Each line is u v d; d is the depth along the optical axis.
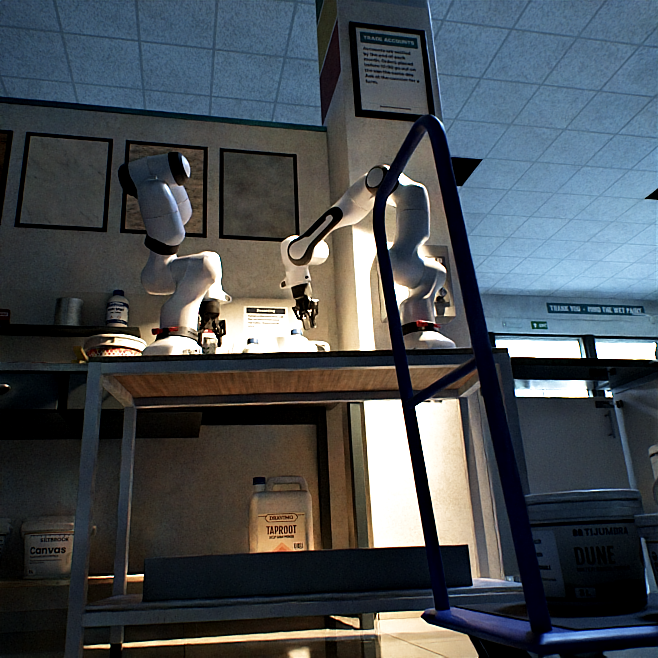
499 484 3.061
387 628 2.094
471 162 7.197
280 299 3.079
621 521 1.017
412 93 3.187
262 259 3.163
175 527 2.674
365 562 1.631
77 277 2.953
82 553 1.530
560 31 5.403
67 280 2.939
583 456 3.194
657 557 0.895
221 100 6.055
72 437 2.569
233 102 6.088
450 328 2.807
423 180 3.045
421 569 1.632
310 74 5.769
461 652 1.582
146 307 2.938
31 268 2.926
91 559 2.575
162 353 1.804
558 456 3.168
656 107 6.416
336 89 3.283
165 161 1.967
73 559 1.524
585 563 1.001
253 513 2.326
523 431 3.177
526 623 0.857
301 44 5.426
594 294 11.310
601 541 1.003
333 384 2.030
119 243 3.047
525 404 3.229
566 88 6.092
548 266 10.060
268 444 2.862
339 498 2.843
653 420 3.076
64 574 2.161
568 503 1.022
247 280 3.110
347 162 3.008
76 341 2.826
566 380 3.140
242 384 1.982
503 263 9.878
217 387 2.005
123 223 3.077
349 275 2.908
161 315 1.947
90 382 1.668
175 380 1.902
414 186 2.091
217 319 2.355
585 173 7.529
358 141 3.048
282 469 2.837
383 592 1.551
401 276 1.996
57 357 2.787
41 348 2.787
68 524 2.195
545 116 6.482
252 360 1.712
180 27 5.203
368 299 2.777
